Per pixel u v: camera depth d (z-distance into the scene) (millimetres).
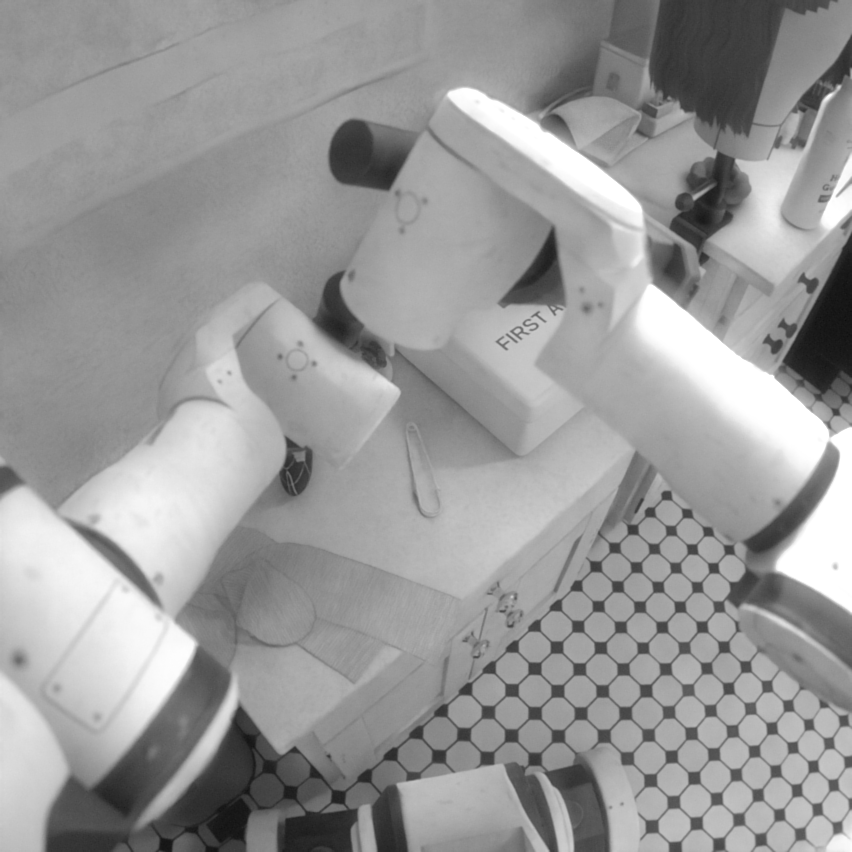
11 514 208
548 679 1245
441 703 1109
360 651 653
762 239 742
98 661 203
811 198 722
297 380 420
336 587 689
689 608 1322
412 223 318
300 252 766
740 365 298
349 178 342
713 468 290
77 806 182
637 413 302
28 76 356
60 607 203
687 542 1406
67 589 208
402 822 559
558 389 723
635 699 1219
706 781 1124
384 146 334
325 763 914
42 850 166
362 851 554
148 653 216
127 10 371
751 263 717
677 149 842
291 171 679
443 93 751
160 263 638
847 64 601
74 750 194
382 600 683
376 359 773
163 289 661
